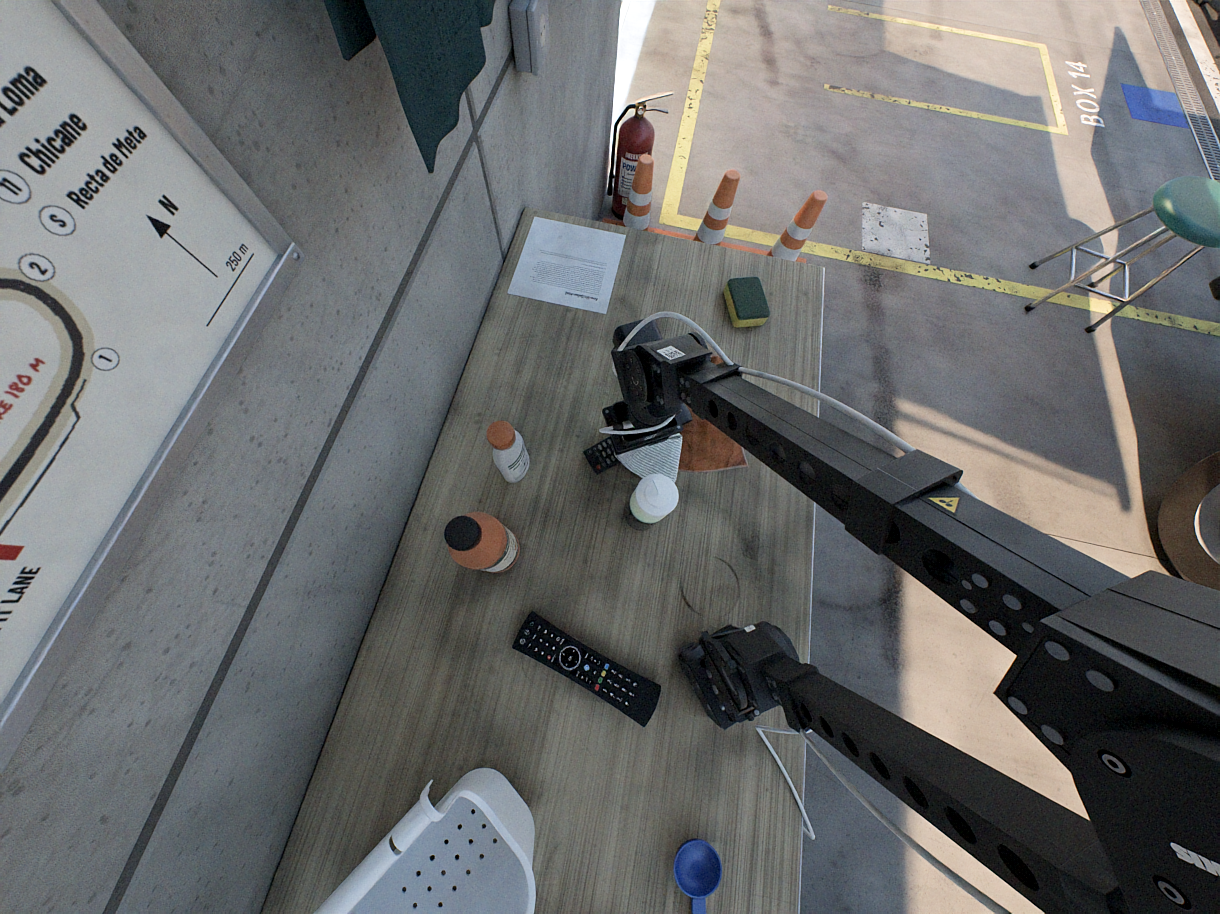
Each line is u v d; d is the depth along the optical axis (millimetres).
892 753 250
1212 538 1446
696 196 2079
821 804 1259
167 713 315
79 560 233
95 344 219
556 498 668
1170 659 108
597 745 558
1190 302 1979
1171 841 105
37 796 243
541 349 758
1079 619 125
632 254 841
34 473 207
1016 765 1314
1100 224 2128
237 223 279
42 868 254
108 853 293
